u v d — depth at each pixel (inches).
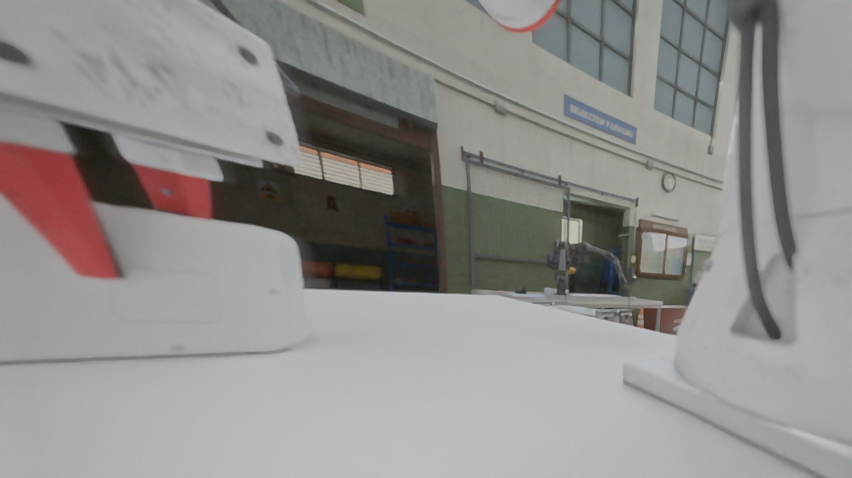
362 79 114.76
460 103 139.02
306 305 16.59
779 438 4.24
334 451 4.02
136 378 6.43
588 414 5.18
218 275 7.59
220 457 4.01
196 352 7.68
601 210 359.78
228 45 7.43
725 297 5.20
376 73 116.36
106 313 7.28
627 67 184.55
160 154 7.46
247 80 7.67
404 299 22.80
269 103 8.02
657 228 208.30
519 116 151.16
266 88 7.97
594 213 355.22
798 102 4.47
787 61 4.16
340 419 4.81
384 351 8.56
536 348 9.76
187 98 6.89
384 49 125.76
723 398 4.85
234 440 4.34
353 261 248.76
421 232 267.96
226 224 7.52
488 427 4.61
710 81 220.90
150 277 7.35
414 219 252.27
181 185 7.64
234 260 7.62
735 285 5.09
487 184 147.86
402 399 5.51
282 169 226.39
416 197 263.47
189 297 7.52
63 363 7.21
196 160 7.71
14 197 6.52
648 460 3.97
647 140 194.60
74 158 198.60
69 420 5.00
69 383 6.24
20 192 6.49
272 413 5.02
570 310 49.99
